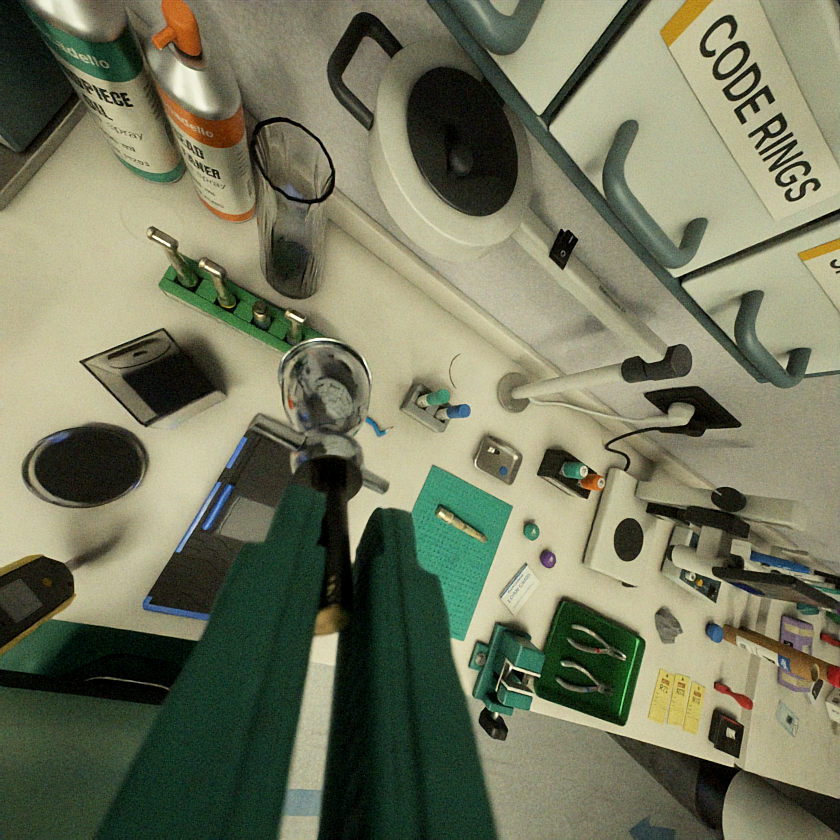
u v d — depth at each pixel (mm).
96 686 393
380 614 65
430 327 574
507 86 162
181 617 426
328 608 75
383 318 538
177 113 314
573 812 1893
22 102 349
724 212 169
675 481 862
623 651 765
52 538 381
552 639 661
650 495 716
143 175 408
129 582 406
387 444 539
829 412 476
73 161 393
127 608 405
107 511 398
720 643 923
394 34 292
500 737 570
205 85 300
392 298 545
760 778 1159
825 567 1061
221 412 443
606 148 164
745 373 467
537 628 667
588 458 735
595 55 146
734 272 193
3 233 371
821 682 1113
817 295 189
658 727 810
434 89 254
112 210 405
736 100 136
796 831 1028
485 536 590
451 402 590
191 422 430
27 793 284
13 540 370
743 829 1080
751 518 578
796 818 1050
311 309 492
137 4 374
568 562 706
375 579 72
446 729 52
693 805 1187
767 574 498
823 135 137
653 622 815
